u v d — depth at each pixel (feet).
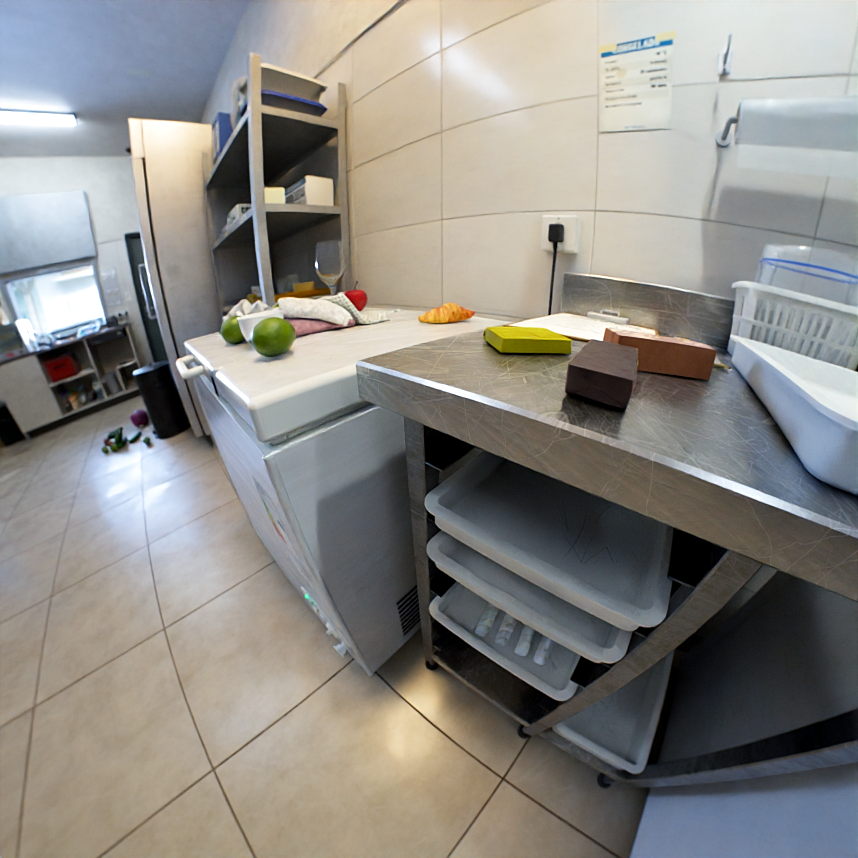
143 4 1.903
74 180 5.170
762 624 1.163
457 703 2.004
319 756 1.532
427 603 1.611
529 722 1.522
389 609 1.988
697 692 1.406
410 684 2.162
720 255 1.298
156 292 3.754
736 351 1.006
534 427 0.562
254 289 4.190
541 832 1.056
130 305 8.557
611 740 1.298
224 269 4.562
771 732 0.665
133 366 9.362
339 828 1.089
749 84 0.727
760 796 0.508
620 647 0.798
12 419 5.282
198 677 1.899
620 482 0.477
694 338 1.565
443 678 2.216
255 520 2.685
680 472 0.396
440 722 1.856
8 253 4.371
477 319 2.298
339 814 1.172
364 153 2.761
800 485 0.311
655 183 1.366
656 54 0.920
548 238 1.863
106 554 2.883
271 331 1.243
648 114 1.157
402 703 2.001
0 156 3.217
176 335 4.286
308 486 1.144
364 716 1.876
